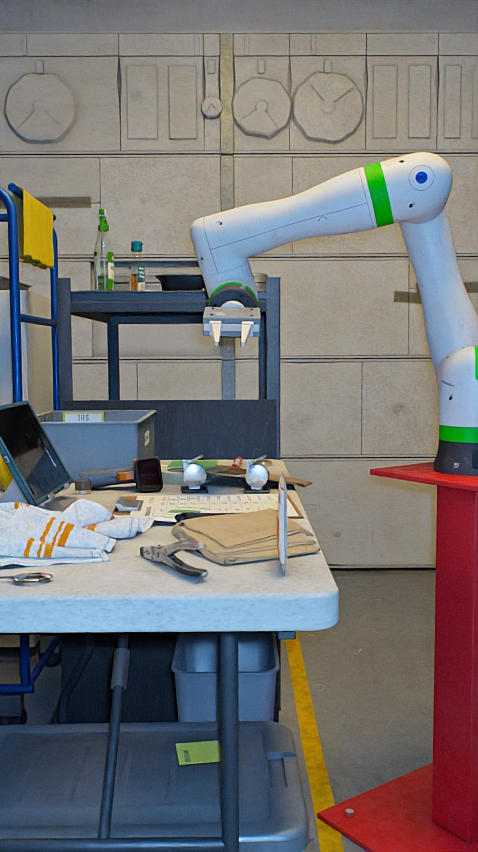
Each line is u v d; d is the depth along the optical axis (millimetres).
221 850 1134
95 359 3798
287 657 2784
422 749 2132
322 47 3683
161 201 3737
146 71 3684
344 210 1651
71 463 1764
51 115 3681
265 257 3763
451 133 3716
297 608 940
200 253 1731
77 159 3720
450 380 1650
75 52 3677
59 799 1282
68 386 2287
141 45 3676
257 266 3766
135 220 3744
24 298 2678
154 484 1643
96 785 1323
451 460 1654
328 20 3723
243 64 3692
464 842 1704
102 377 3804
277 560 1094
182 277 2342
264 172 3729
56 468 1553
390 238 3758
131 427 1759
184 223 3746
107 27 3719
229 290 1652
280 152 3721
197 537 1135
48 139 3691
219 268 1726
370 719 2308
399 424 3832
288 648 2868
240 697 1665
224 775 1123
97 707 2248
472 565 1654
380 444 3841
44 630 941
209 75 3696
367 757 2091
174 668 1678
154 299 2285
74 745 1459
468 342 1803
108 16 3715
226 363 3799
